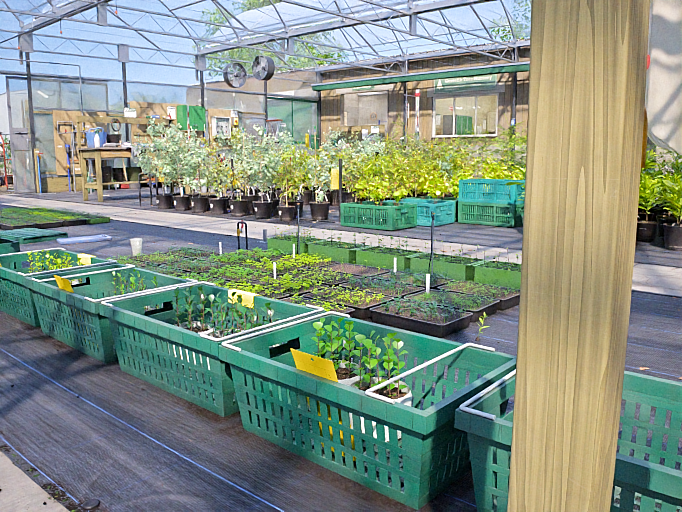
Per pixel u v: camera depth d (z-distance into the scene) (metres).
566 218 0.481
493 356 1.355
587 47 0.451
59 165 11.483
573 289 0.485
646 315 2.468
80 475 1.233
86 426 1.463
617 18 0.434
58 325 2.122
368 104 22.029
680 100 4.895
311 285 2.866
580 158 0.467
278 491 1.184
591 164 0.462
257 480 1.224
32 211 6.808
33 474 1.229
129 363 1.881
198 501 1.146
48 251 2.742
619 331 0.494
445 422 1.118
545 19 0.470
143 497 1.157
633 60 0.446
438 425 1.064
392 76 14.554
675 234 4.131
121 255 4.026
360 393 1.132
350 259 3.648
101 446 1.362
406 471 1.111
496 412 1.148
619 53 0.436
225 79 14.361
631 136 0.461
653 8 4.898
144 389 1.706
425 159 7.541
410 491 1.117
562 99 0.470
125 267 2.383
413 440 1.079
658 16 4.884
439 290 2.719
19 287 2.337
